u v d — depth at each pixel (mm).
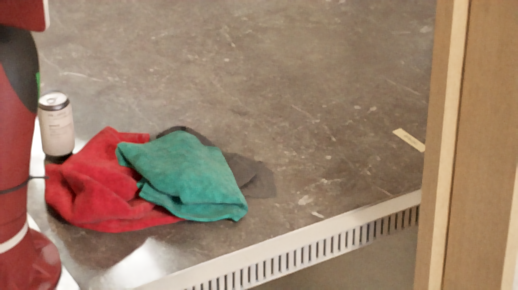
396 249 2882
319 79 2316
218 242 1954
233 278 1923
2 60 1704
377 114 2227
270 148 2147
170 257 1926
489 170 1681
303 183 2071
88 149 2100
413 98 2267
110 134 2125
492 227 1712
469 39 1637
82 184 1951
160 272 1899
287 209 2018
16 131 1723
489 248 1733
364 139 2168
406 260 2852
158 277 1890
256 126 2198
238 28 2458
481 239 1743
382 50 2394
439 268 1851
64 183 2016
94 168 1990
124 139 2119
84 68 2345
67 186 2010
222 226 1984
